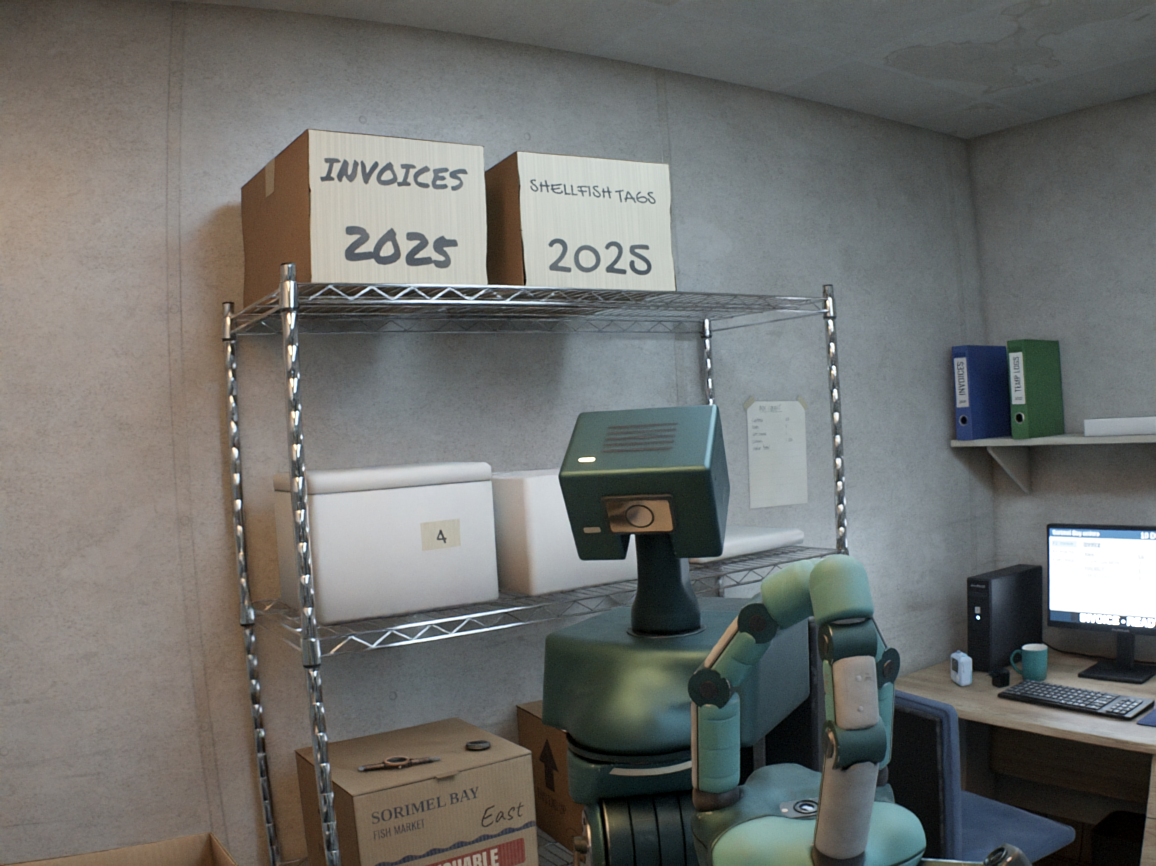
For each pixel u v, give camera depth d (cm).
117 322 176.7
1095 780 269.2
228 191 188.9
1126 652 261.2
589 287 181.9
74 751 168.4
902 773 216.9
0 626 162.4
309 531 150.4
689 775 78.0
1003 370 310.9
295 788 192.1
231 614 187.0
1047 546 280.6
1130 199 270.9
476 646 215.9
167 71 181.9
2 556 163.3
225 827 183.6
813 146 278.8
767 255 266.8
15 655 163.6
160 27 180.8
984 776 302.8
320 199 153.5
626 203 185.9
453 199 167.3
